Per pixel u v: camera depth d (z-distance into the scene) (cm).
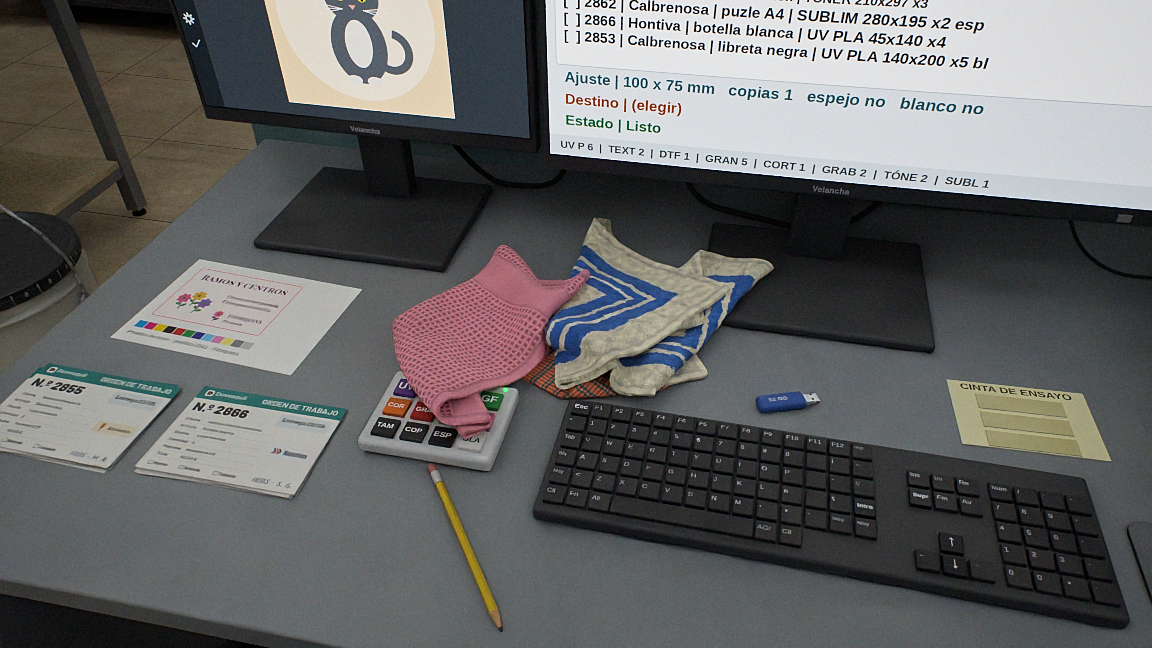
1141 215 82.8
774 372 84.1
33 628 89.3
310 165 117.9
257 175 115.8
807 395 80.6
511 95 92.8
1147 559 66.8
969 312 91.2
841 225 93.7
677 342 84.7
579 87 87.2
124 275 98.0
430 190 110.0
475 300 91.2
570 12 82.6
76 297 163.3
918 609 63.8
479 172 111.9
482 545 68.5
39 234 155.6
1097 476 73.7
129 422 79.3
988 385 82.2
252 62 97.6
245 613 64.1
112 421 79.4
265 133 124.4
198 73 100.2
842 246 95.3
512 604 64.4
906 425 78.4
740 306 90.5
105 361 86.5
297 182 114.3
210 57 98.5
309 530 69.9
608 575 66.2
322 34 93.4
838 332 87.1
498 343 85.4
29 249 163.6
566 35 84.1
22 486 74.0
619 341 82.5
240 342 88.4
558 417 79.6
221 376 84.5
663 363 81.6
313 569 67.0
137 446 77.4
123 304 93.7
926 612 63.6
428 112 96.4
